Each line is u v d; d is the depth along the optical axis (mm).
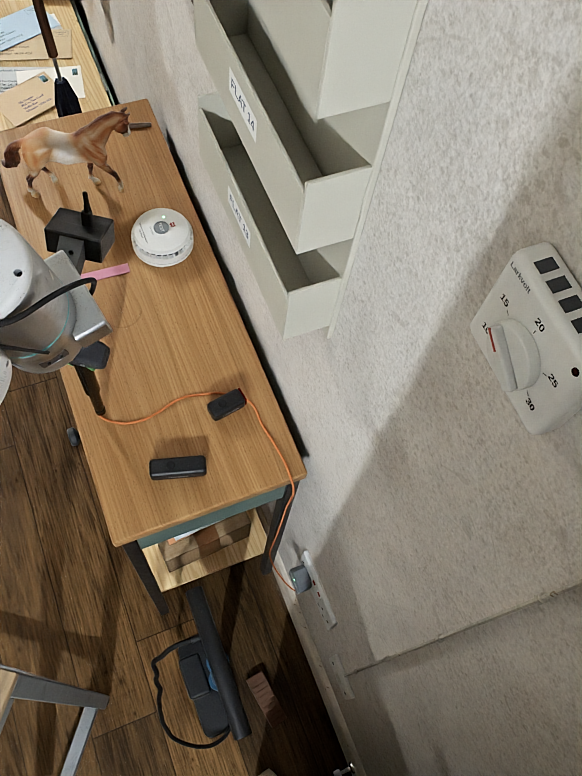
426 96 469
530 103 377
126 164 1270
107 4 1565
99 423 1059
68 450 1876
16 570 1737
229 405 1057
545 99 365
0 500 1806
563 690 549
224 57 646
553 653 545
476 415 543
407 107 497
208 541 1506
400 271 589
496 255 450
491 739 732
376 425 764
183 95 1141
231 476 1041
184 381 1099
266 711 1636
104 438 1050
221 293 1172
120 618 1709
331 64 449
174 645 1198
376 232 610
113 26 1582
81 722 1488
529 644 580
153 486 1025
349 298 721
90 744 1591
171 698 1644
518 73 378
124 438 1053
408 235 556
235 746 1612
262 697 1641
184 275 1181
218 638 1147
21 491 1820
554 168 375
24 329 623
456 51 423
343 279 700
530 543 525
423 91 471
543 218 396
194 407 1082
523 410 429
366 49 449
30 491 1822
